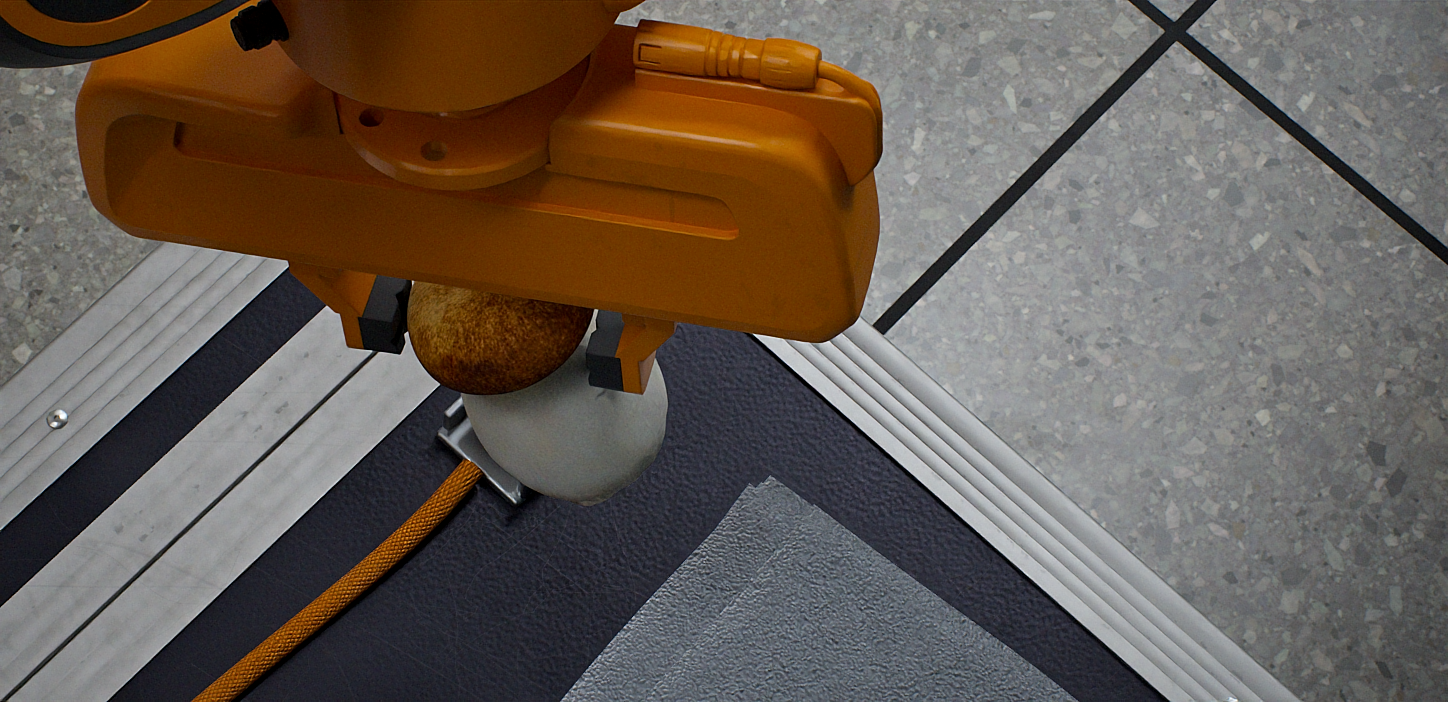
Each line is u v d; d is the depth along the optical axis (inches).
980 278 74.27
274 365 44.14
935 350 73.54
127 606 42.76
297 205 35.33
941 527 44.10
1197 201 75.39
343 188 34.94
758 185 33.31
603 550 43.61
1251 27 77.16
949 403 44.70
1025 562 43.95
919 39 76.36
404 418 44.01
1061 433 73.04
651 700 42.28
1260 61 76.85
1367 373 74.16
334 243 35.67
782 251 34.03
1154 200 75.32
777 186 33.28
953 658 42.82
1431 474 73.38
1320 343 74.33
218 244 36.19
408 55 31.43
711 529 43.84
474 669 42.88
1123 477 72.78
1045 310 74.10
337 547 43.34
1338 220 75.50
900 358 44.88
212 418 43.80
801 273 34.22
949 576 43.86
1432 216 75.72
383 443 43.92
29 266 72.58
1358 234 75.41
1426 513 73.03
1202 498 72.74
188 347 44.14
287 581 43.12
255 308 44.48
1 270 72.49
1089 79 76.33
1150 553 72.17
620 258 34.74
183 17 28.90
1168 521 72.48
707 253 34.35
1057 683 43.43
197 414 43.86
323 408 43.97
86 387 43.82
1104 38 76.75
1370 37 77.31
